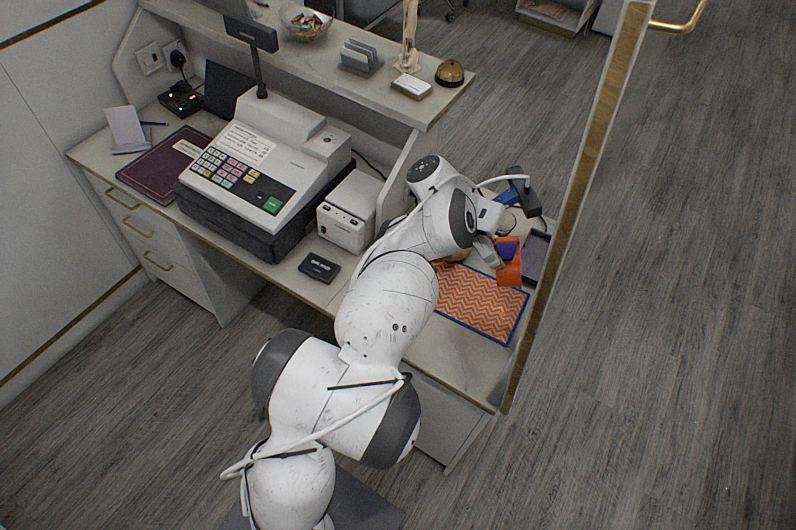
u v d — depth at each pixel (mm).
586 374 1999
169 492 1664
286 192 1269
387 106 1226
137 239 1818
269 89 1621
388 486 1710
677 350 2086
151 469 1704
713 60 3482
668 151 2862
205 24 1408
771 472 1804
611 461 1799
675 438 1861
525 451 1804
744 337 2140
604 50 3487
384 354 551
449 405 1276
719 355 2082
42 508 1617
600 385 1973
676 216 2554
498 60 3341
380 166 1560
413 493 1701
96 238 1796
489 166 2708
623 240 2437
